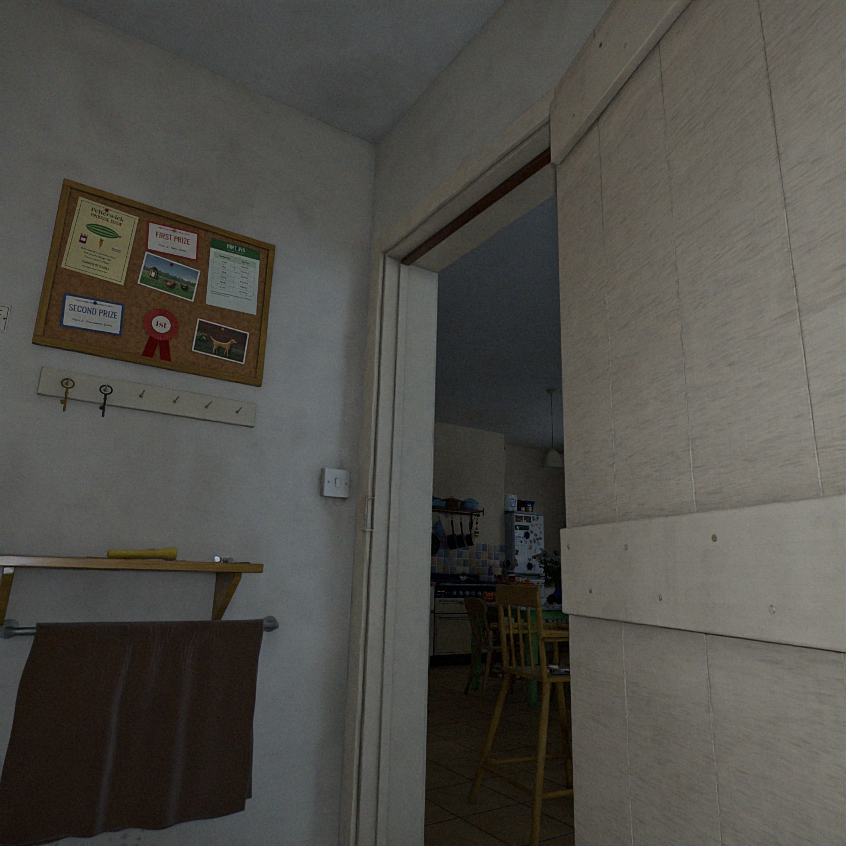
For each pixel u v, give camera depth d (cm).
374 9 170.4
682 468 80.9
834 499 57.3
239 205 190.1
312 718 172.9
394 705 174.4
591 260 108.7
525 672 269.8
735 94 78.1
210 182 186.2
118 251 166.3
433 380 205.5
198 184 183.9
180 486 165.0
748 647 67.9
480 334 516.2
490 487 842.0
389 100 203.1
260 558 173.2
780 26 72.0
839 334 60.9
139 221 171.0
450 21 173.4
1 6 162.8
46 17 168.6
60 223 159.1
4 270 151.7
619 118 104.3
